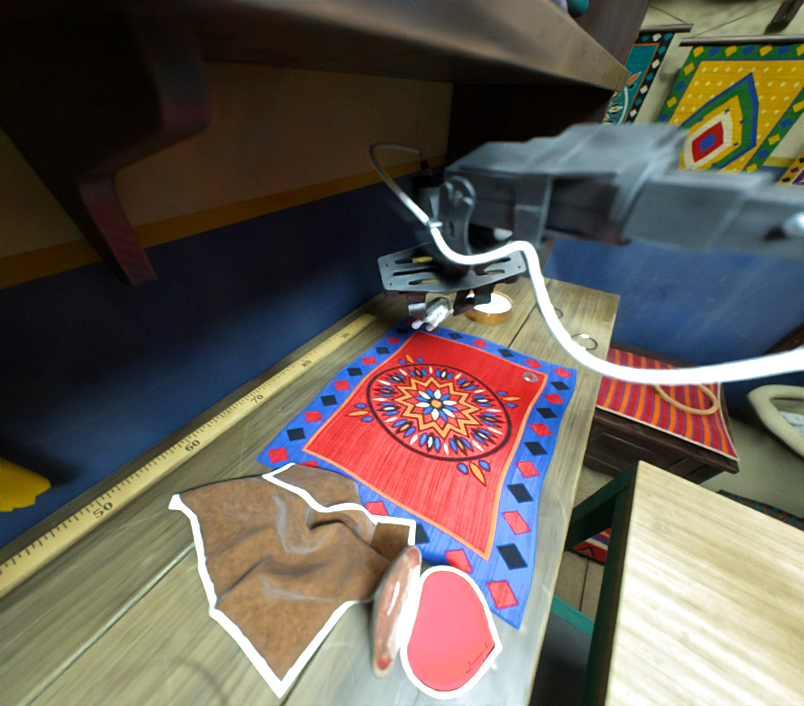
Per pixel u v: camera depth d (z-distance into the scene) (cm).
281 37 14.1
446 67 26.6
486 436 41.5
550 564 30.4
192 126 13.2
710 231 12.2
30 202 23.2
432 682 22.1
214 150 31.9
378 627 21.6
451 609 27.1
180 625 26.3
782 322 100.5
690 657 25.6
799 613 28.0
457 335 58.7
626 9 44.7
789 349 101.6
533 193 16.6
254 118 33.8
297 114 37.6
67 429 31.3
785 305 97.5
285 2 5.5
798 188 12.1
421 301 33.1
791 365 10.9
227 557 29.5
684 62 78.2
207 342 40.3
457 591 27.6
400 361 52.7
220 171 33.1
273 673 24.1
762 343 106.8
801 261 11.0
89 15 10.4
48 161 20.0
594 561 102.1
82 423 32.2
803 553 31.8
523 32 13.6
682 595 28.8
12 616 26.4
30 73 14.6
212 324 39.8
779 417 91.8
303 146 40.1
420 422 43.0
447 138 68.3
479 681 24.2
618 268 115.0
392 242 67.3
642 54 78.2
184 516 32.9
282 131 36.9
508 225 19.4
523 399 46.7
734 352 112.9
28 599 27.3
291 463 36.7
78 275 27.1
